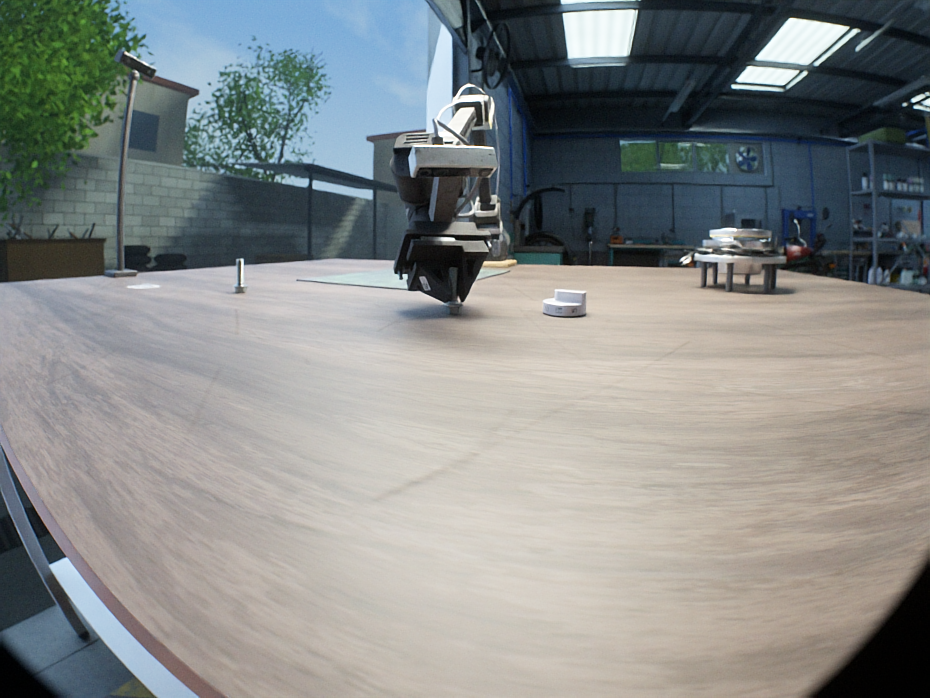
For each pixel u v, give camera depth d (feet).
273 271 3.051
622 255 20.872
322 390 0.647
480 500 0.351
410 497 0.357
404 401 0.615
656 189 20.026
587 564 0.245
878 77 9.367
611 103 20.109
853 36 7.874
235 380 0.657
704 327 1.044
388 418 0.549
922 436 0.230
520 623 0.192
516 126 17.187
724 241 1.824
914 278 6.737
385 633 0.186
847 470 0.253
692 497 0.305
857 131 14.592
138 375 0.610
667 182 19.768
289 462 0.407
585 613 0.193
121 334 0.869
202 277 2.430
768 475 0.303
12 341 0.637
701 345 0.857
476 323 1.233
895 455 0.230
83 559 0.182
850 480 0.235
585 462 0.410
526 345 0.961
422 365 0.808
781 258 1.628
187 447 0.402
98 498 0.260
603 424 0.505
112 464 0.324
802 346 0.728
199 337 0.931
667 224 19.853
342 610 0.204
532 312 1.413
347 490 0.363
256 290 1.897
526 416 0.552
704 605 0.170
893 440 0.258
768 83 14.409
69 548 0.201
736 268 1.830
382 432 0.504
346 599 0.215
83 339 0.771
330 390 0.650
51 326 0.834
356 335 1.057
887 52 7.630
